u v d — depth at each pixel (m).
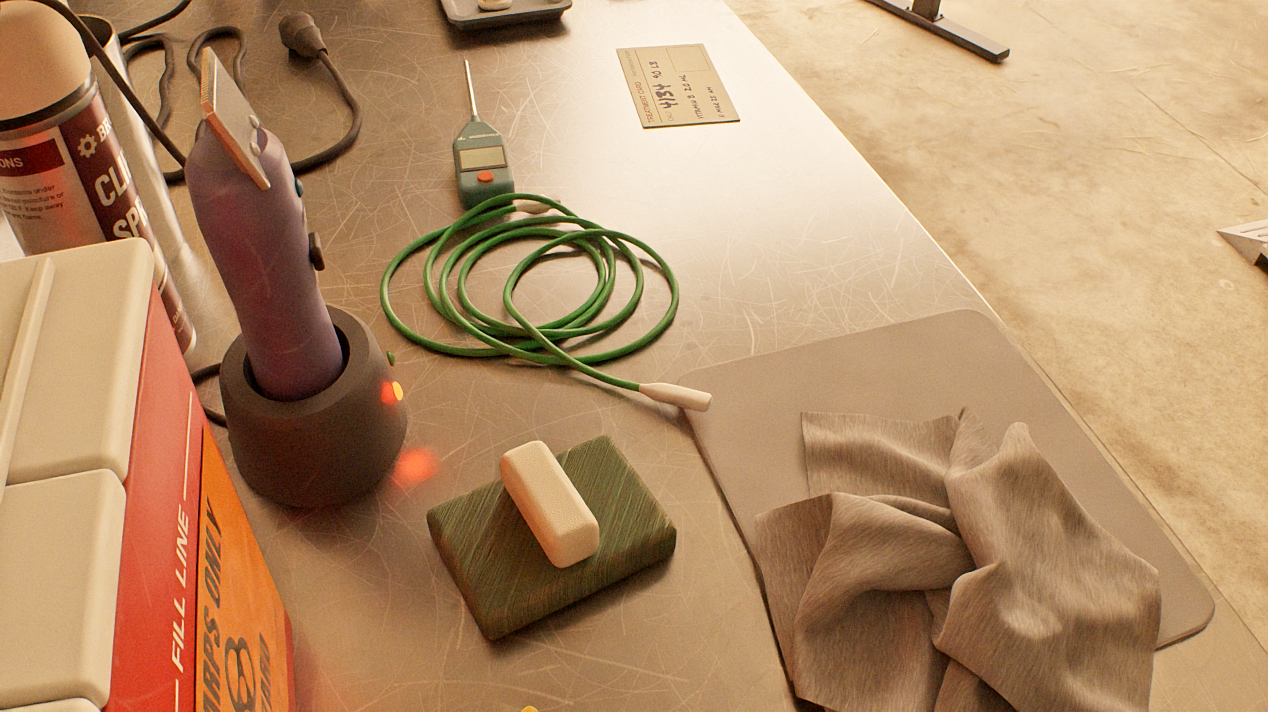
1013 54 2.742
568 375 0.534
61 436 0.222
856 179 0.676
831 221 0.640
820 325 0.568
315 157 0.668
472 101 0.715
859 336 0.557
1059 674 0.390
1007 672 0.379
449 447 0.495
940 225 2.133
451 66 0.775
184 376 0.299
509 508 0.443
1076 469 0.491
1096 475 0.488
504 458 0.435
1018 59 2.721
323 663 0.407
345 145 0.683
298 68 0.771
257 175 0.361
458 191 0.652
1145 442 1.696
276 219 0.379
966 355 0.548
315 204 0.639
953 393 0.527
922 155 2.332
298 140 0.694
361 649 0.413
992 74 2.647
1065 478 0.486
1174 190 2.278
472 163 0.643
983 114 2.486
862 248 0.621
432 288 0.576
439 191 0.652
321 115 0.719
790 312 0.575
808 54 2.680
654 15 0.849
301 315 0.420
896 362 0.543
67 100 0.406
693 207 0.646
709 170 0.678
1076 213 2.188
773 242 0.622
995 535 0.401
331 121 0.713
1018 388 0.531
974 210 2.178
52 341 0.245
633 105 0.737
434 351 0.544
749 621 0.430
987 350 0.552
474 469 0.486
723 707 0.400
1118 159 2.364
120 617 0.203
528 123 0.715
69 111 0.405
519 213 0.636
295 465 0.445
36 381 0.234
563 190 0.656
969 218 2.156
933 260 0.615
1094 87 2.627
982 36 2.737
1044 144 2.395
